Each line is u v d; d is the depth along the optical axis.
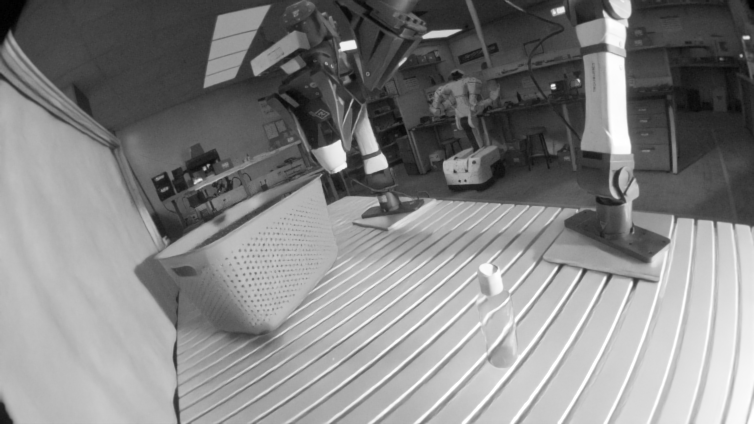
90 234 0.401
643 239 0.376
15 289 0.138
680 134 2.767
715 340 0.194
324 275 0.678
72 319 0.237
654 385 0.204
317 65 0.372
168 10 1.692
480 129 3.732
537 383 0.277
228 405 0.378
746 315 0.181
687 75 3.493
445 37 7.101
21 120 0.202
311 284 0.618
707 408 0.142
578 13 0.337
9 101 0.155
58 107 0.331
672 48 3.487
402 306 0.495
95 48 1.486
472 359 0.343
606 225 0.414
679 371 0.198
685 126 2.953
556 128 3.348
